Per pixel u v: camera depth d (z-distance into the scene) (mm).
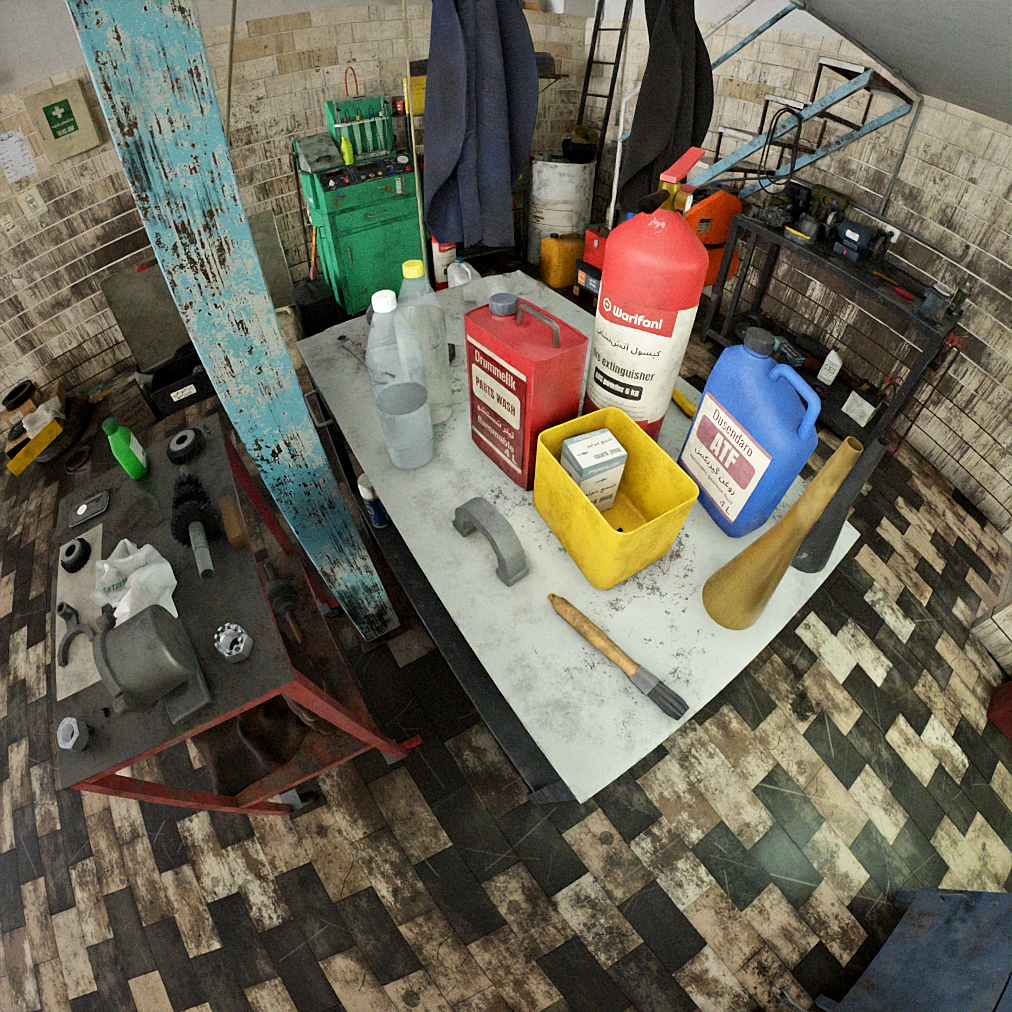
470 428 861
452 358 993
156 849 996
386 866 1071
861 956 754
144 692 426
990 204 1181
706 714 1357
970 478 1876
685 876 1029
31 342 2000
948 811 984
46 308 1950
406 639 1546
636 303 569
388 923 957
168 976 737
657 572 670
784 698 1364
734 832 1098
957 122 1103
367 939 919
